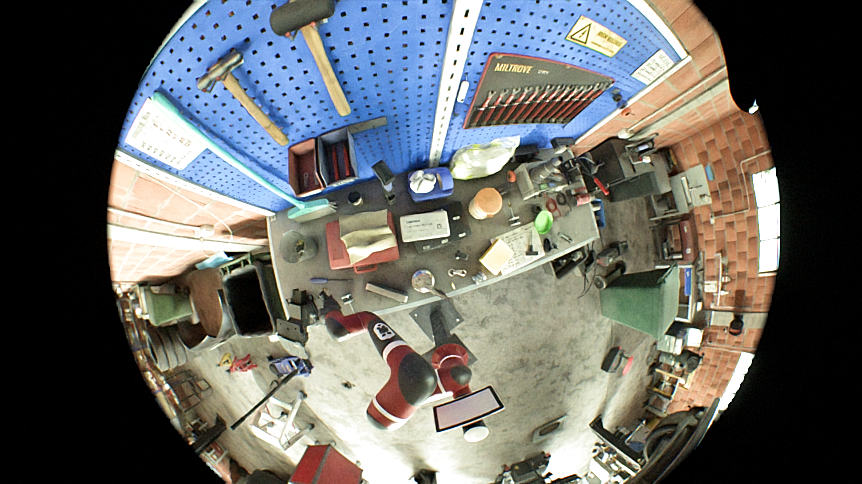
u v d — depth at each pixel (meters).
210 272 1.495
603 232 2.215
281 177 0.659
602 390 1.928
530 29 0.308
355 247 0.910
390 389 0.367
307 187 0.576
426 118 0.648
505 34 0.330
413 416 1.642
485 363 1.831
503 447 1.654
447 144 0.889
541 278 2.021
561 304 2.013
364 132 0.618
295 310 0.803
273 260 0.918
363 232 0.932
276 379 1.466
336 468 0.955
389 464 1.432
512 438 1.693
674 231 2.160
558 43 0.348
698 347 1.184
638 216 2.380
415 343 1.786
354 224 0.947
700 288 1.408
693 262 1.515
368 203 1.032
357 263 0.929
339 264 0.917
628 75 0.436
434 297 1.011
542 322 1.960
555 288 2.027
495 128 0.831
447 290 1.023
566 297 2.031
